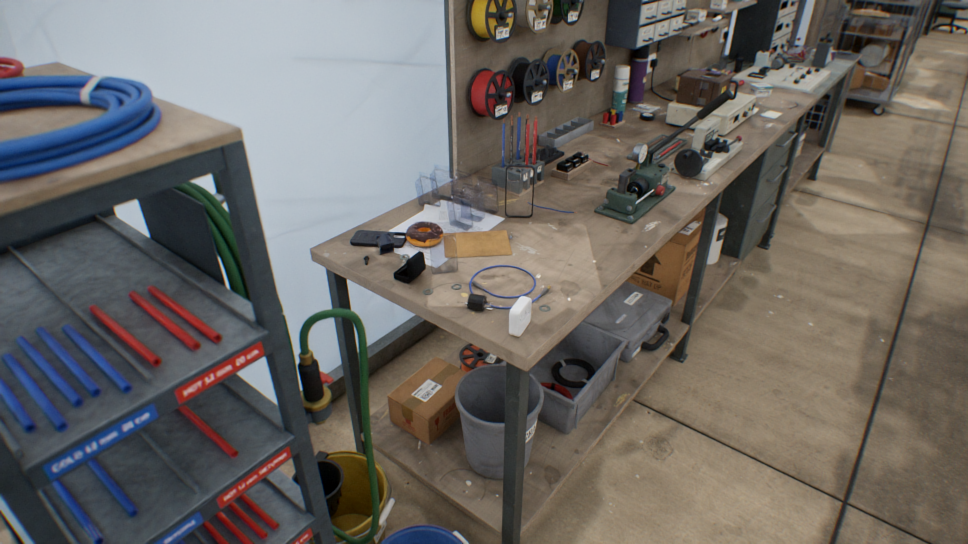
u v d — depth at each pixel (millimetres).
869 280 3138
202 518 860
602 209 1792
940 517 1906
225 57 1612
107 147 629
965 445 2166
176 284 950
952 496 1975
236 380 1076
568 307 1380
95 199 608
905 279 3149
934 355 2610
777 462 2107
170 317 874
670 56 3081
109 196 618
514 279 1481
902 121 5515
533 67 1979
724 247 2956
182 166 671
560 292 1433
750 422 2272
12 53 1231
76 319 867
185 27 1499
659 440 2196
